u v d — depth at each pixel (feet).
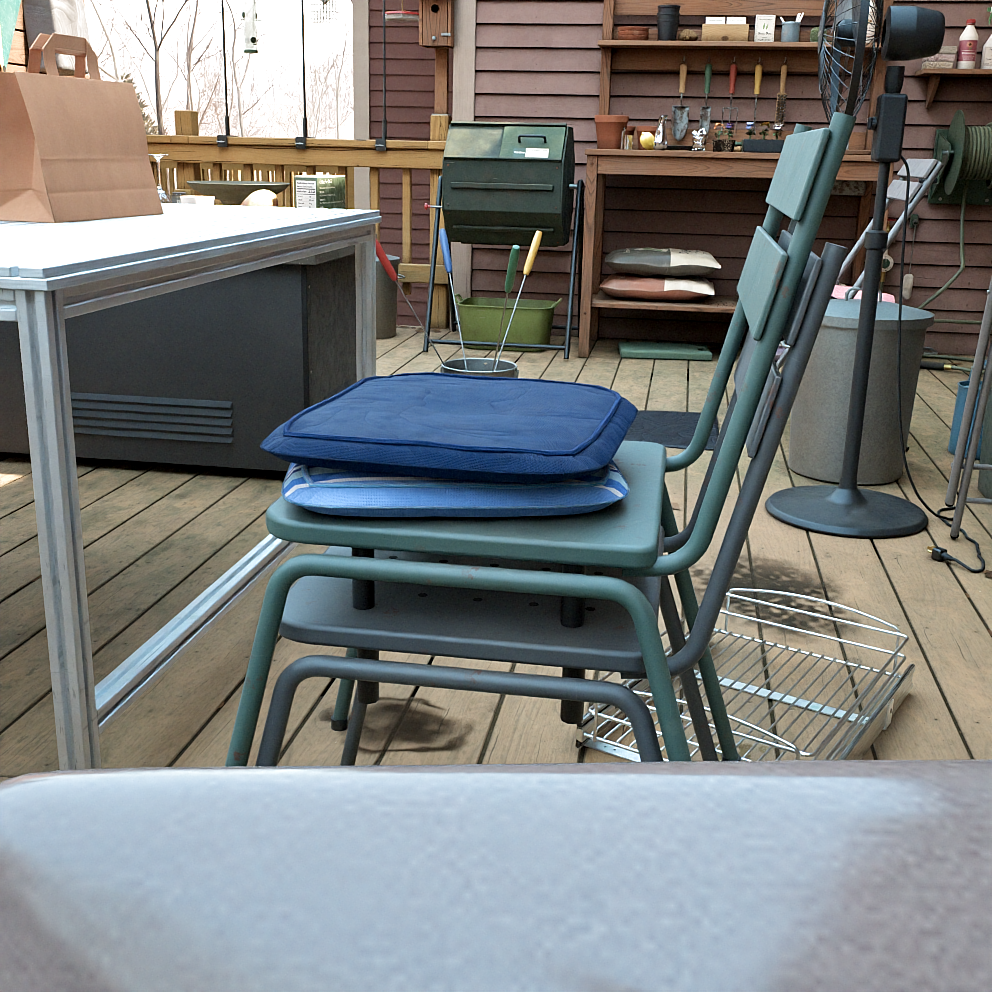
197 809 0.853
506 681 3.367
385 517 3.465
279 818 0.848
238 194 17.050
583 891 0.814
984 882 0.825
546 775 0.897
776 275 3.019
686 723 6.050
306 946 0.797
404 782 0.883
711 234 17.942
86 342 10.140
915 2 16.599
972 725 6.095
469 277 18.669
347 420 3.592
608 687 3.329
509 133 16.195
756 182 17.596
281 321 9.796
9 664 6.543
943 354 17.672
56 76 6.094
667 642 7.047
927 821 0.864
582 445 3.393
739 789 0.886
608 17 16.968
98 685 4.725
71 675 4.361
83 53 6.332
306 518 3.438
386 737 5.834
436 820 0.851
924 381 15.553
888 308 10.245
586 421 3.694
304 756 5.634
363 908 0.807
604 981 0.781
